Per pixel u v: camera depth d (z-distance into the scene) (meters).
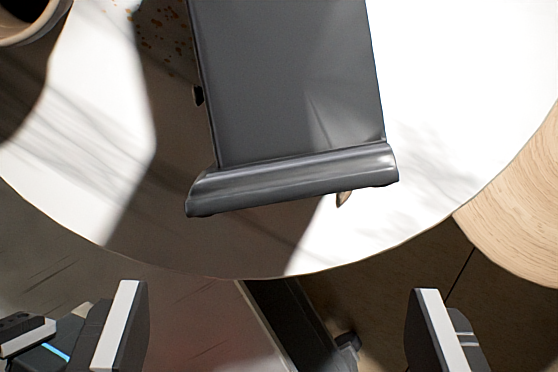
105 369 0.144
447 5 0.513
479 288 1.287
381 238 0.547
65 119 0.546
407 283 1.293
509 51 0.516
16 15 0.516
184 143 0.543
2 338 0.325
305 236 0.550
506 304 1.289
